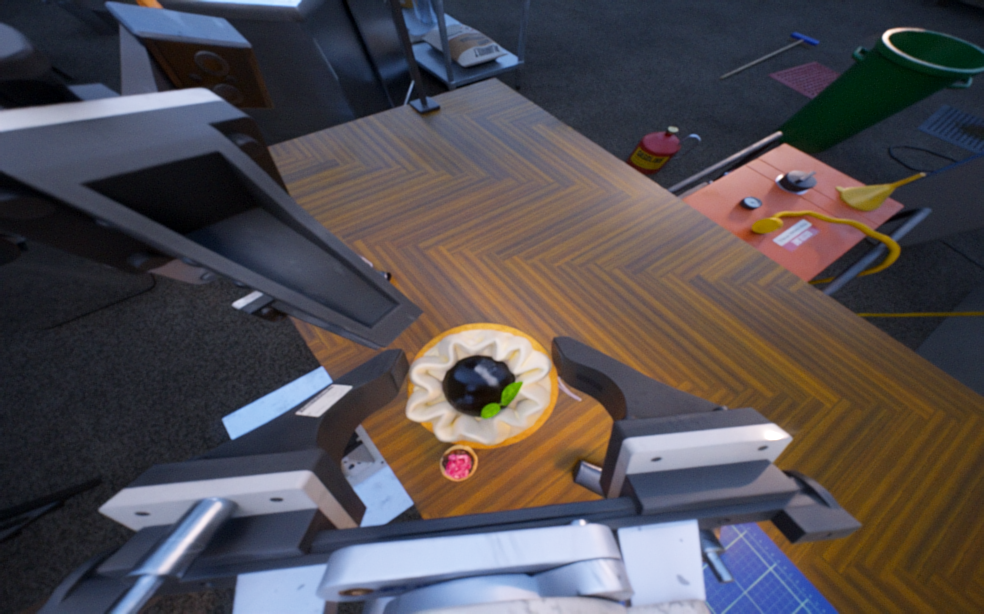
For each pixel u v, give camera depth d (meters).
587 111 1.823
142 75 0.109
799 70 2.127
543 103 1.843
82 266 0.982
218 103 0.053
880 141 1.802
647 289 0.492
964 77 1.180
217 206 0.060
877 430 0.405
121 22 0.109
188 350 1.074
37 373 1.018
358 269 0.071
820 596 0.322
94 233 0.051
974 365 0.995
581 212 0.563
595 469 0.353
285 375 1.048
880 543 0.348
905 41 1.346
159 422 0.966
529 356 0.127
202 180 0.053
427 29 1.836
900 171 1.682
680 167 1.624
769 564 0.333
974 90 2.118
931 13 2.705
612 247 0.528
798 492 0.066
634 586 0.051
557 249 0.522
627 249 0.528
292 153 0.604
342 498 0.072
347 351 0.425
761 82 2.054
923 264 1.386
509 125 0.673
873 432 0.404
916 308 1.275
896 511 0.363
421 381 0.124
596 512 0.063
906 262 1.387
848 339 0.465
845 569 0.336
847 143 1.780
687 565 0.054
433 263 0.498
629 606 0.050
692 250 0.532
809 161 0.851
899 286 1.324
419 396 0.123
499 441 0.116
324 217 0.533
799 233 0.725
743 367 0.438
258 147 0.059
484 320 0.455
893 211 0.773
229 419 0.591
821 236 0.724
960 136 1.849
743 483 0.064
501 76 1.960
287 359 1.073
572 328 0.455
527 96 1.870
